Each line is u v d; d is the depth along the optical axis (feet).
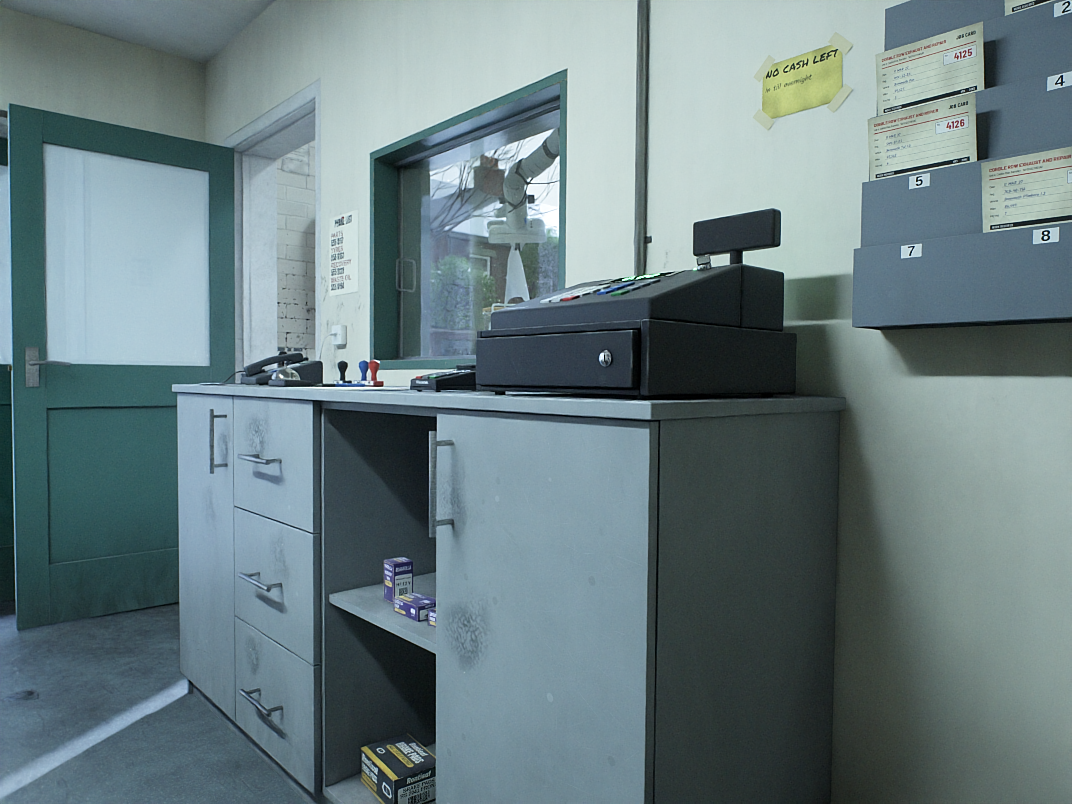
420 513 5.704
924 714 3.802
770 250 4.398
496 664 3.672
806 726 3.907
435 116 6.896
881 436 3.940
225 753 6.238
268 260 11.161
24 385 9.076
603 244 5.379
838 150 4.083
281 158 12.244
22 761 6.068
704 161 4.728
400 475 5.571
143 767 5.999
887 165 3.649
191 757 6.166
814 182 4.189
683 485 3.093
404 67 7.268
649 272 5.072
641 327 3.142
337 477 5.218
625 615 3.045
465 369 4.846
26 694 7.343
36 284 9.123
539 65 5.843
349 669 5.330
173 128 11.098
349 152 8.102
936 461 3.740
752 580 3.490
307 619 5.227
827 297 4.145
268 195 11.129
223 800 5.545
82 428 9.536
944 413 3.708
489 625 3.707
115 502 9.812
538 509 3.424
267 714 5.433
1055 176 3.055
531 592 3.470
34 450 9.165
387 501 5.501
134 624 9.449
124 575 9.869
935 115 3.457
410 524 5.645
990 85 3.445
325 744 5.219
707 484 3.212
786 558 3.703
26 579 9.152
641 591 2.980
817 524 3.916
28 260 9.061
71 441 9.460
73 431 9.471
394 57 7.399
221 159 10.508
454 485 3.904
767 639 3.602
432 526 3.823
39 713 6.934
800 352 4.270
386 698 5.549
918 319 3.478
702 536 3.199
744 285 3.674
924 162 3.525
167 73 11.016
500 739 3.660
